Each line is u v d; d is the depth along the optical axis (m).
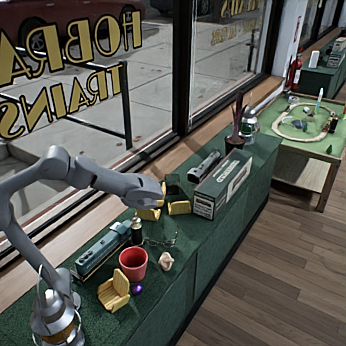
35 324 0.874
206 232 1.431
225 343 1.592
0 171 2.861
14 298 1.139
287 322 1.690
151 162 1.926
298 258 2.059
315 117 2.838
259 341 1.603
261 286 1.877
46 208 1.596
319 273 1.961
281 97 3.254
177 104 2.102
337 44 3.726
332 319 1.708
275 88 3.277
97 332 1.038
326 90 3.629
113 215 1.519
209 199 1.439
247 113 2.010
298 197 2.598
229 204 1.599
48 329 0.838
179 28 1.846
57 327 0.869
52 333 0.862
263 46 3.394
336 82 4.099
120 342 1.012
